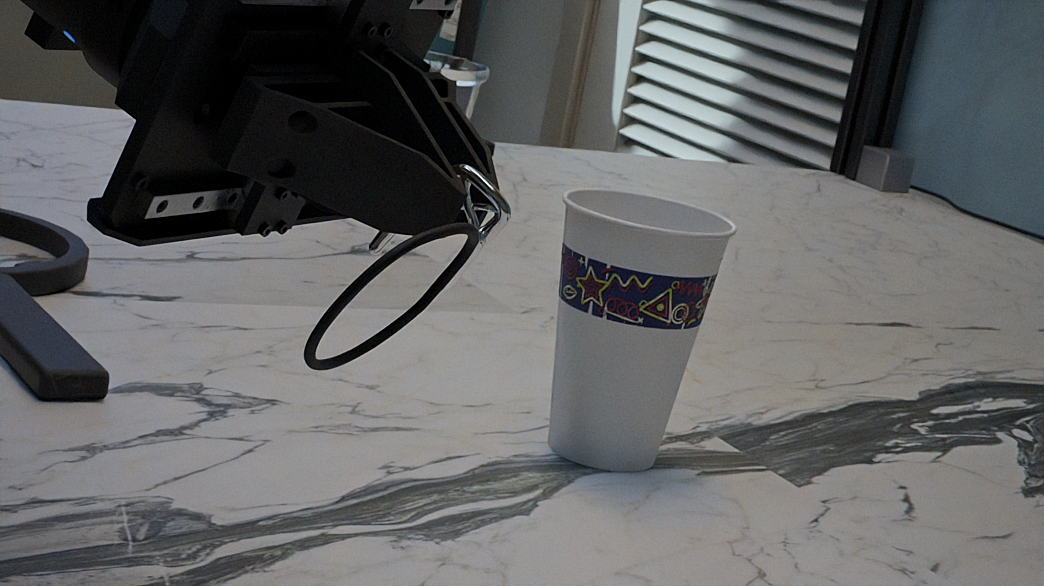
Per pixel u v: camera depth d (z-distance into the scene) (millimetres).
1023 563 871
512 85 3037
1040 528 925
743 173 1809
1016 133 1772
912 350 1236
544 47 2958
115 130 1461
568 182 1596
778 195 1724
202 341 973
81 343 933
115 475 774
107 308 999
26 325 898
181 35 487
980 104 1807
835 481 939
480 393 973
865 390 1117
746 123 2536
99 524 722
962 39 1854
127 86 499
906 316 1332
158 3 509
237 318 1025
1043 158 1749
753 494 897
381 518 781
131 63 499
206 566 703
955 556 864
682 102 2655
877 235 1619
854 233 1608
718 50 2578
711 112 2599
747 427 1001
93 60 546
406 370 989
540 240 1355
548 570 759
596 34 2825
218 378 919
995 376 1209
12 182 1234
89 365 857
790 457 963
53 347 873
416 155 504
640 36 2742
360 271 1174
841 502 909
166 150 507
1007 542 896
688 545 815
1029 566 869
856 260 1495
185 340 969
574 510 831
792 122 2443
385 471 836
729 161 2571
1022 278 1549
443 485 832
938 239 1654
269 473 808
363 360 992
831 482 936
